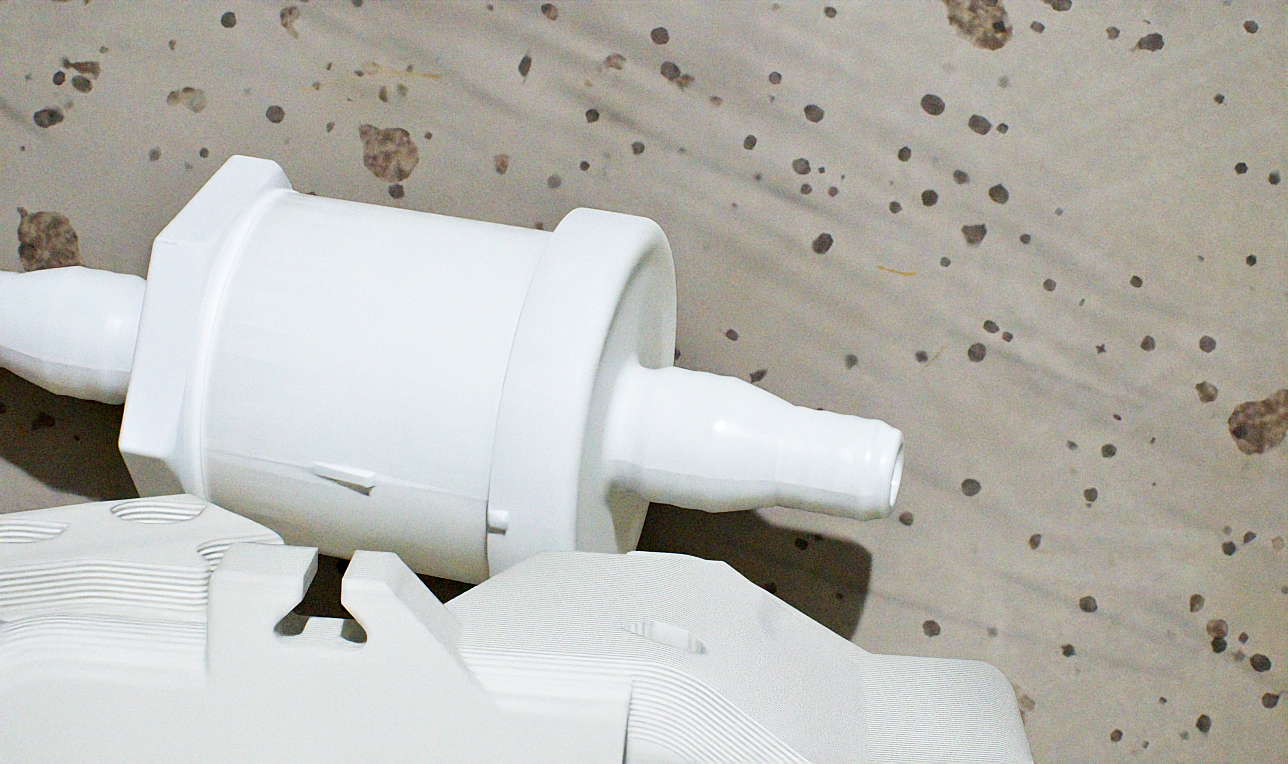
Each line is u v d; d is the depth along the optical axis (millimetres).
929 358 347
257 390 317
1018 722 191
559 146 353
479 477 313
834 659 194
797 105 350
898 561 346
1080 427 344
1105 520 344
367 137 356
